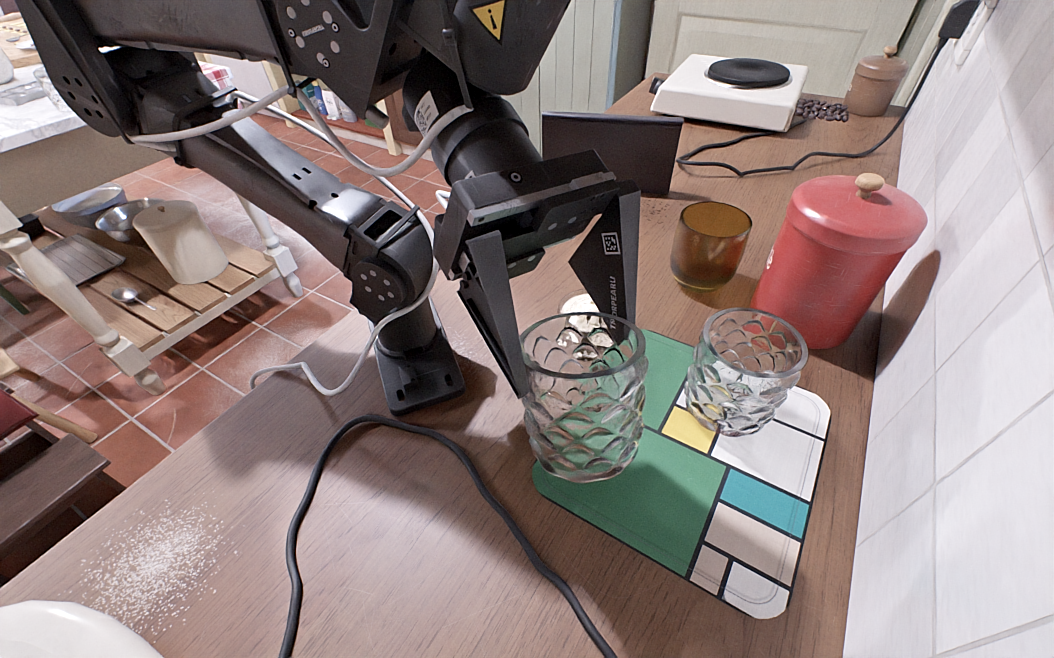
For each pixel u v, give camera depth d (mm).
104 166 1301
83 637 290
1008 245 303
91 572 348
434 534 361
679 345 494
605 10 1944
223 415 447
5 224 1146
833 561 340
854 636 294
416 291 402
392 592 333
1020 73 403
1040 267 258
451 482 392
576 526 363
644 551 347
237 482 397
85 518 1321
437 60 276
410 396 444
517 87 265
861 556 329
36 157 1181
